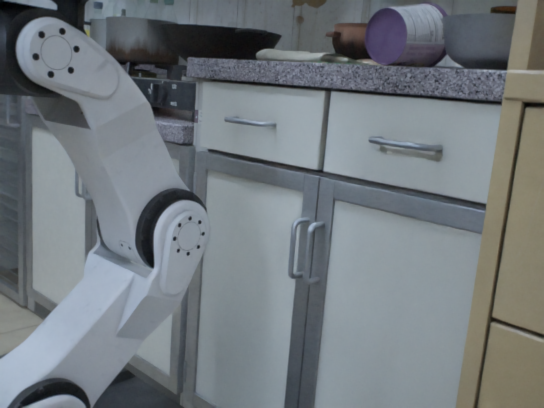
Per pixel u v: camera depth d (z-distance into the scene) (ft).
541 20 1.783
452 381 3.015
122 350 3.200
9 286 6.821
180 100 4.647
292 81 3.508
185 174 4.337
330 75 3.311
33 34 2.414
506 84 1.820
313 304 3.591
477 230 2.827
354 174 3.293
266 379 3.970
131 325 3.163
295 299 3.691
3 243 7.691
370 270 3.302
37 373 2.892
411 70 2.961
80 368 3.027
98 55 2.638
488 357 1.955
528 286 1.843
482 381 1.978
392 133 3.101
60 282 5.918
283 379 3.858
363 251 3.324
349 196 3.330
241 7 6.592
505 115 1.836
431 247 3.027
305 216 3.571
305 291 3.627
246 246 3.985
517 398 1.900
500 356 1.926
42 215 6.057
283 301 3.793
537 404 1.857
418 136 2.998
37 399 2.824
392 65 3.367
